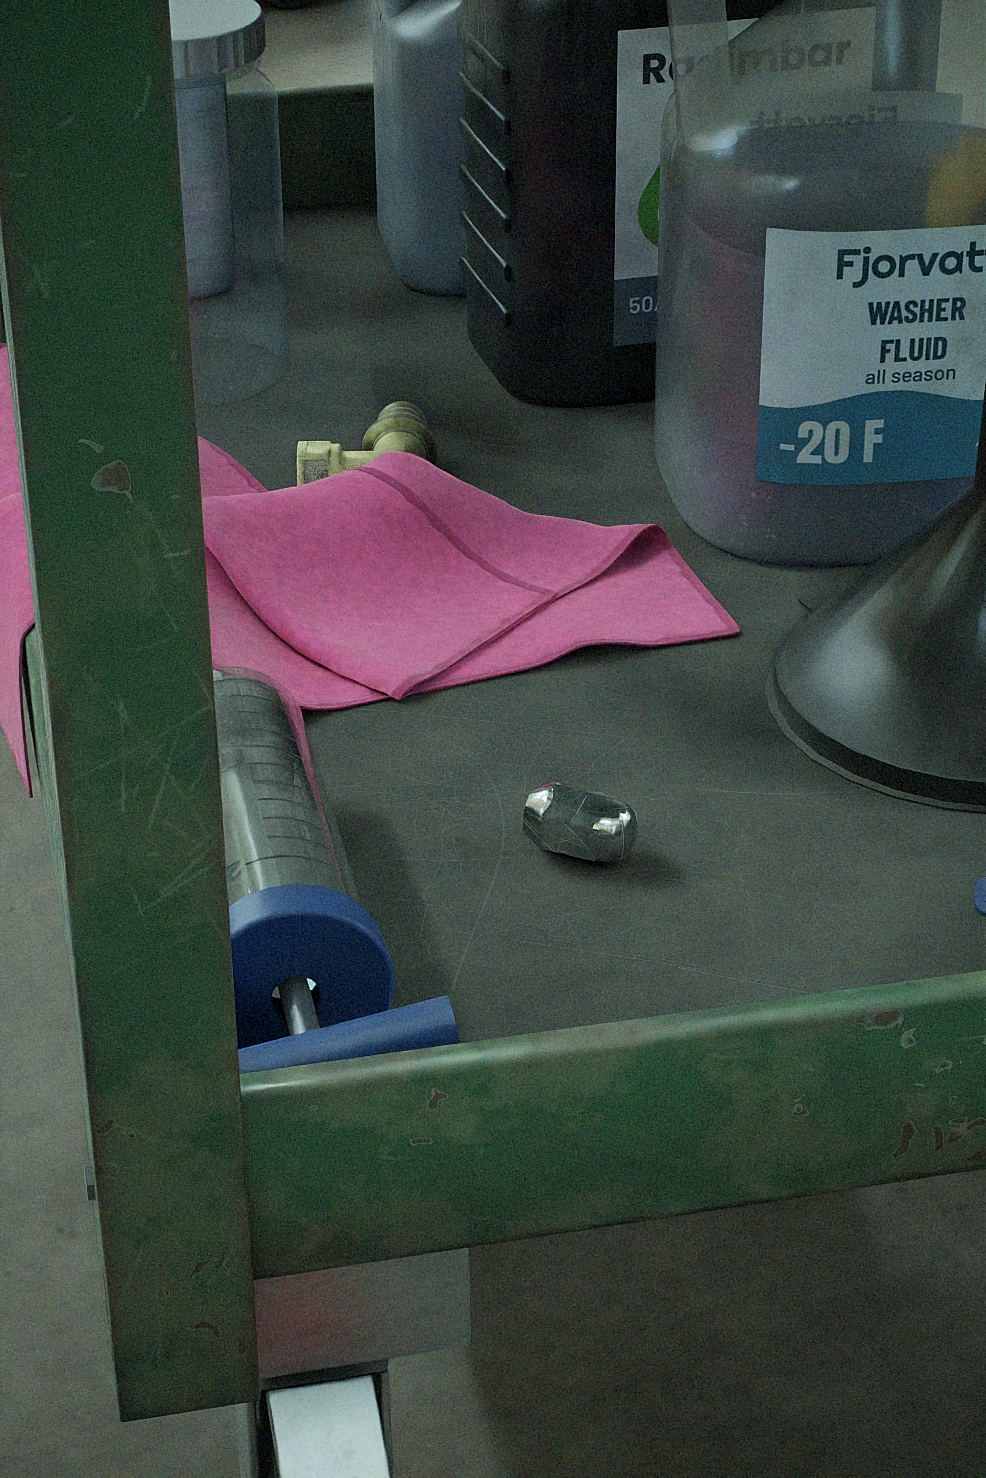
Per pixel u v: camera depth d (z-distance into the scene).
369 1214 0.759
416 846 0.935
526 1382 0.966
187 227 1.319
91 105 0.591
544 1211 0.771
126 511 0.638
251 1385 0.774
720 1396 0.960
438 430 1.212
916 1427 0.947
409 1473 0.930
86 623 0.650
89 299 0.612
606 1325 0.990
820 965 0.876
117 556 0.643
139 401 0.626
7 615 0.973
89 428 0.626
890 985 0.769
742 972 0.873
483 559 1.091
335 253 1.388
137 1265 0.745
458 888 0.913
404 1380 0.967
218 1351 0.765
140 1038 0.709
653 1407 0.955
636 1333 0.986
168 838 0.683
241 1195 0.741
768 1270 1.013
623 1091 0.757
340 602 1.063
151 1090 0.718
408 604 1.069
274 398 1.241
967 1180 1.055
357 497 1.089
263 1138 0.738
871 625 0.981
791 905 0.904
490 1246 1.025
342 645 1.034
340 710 1.011
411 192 1.318
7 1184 1.056
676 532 1.129
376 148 1.383
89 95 0.590
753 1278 1.010
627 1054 0.751
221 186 1.317
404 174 1.316
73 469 0.630
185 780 0.676
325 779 0.971
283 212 1.437
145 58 0.589
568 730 0.998
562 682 1.027
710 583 1.092
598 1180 0.770
